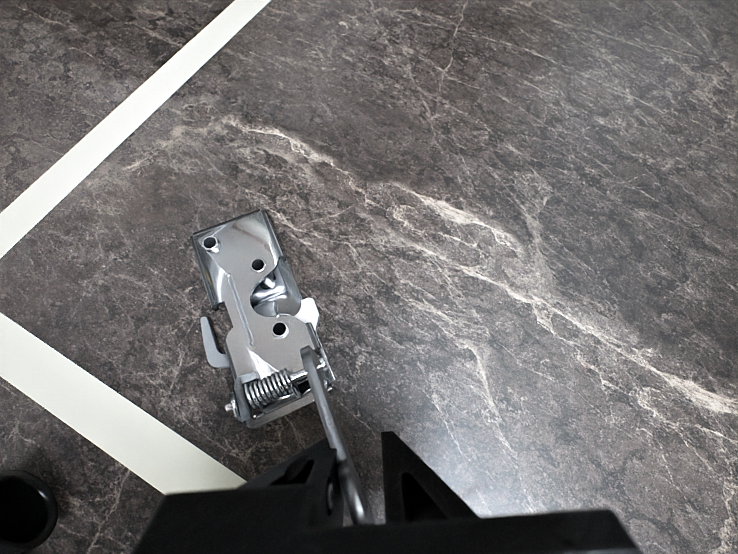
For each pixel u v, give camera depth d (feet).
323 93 0.816
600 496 0.555
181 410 0.577
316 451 0.339
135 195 0.709
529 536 0.193
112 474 0.543
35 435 0.558
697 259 0.702
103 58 0.829
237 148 0.756
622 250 0.704
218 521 0.215
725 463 0.577
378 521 0.534
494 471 0.562
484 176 0.753
